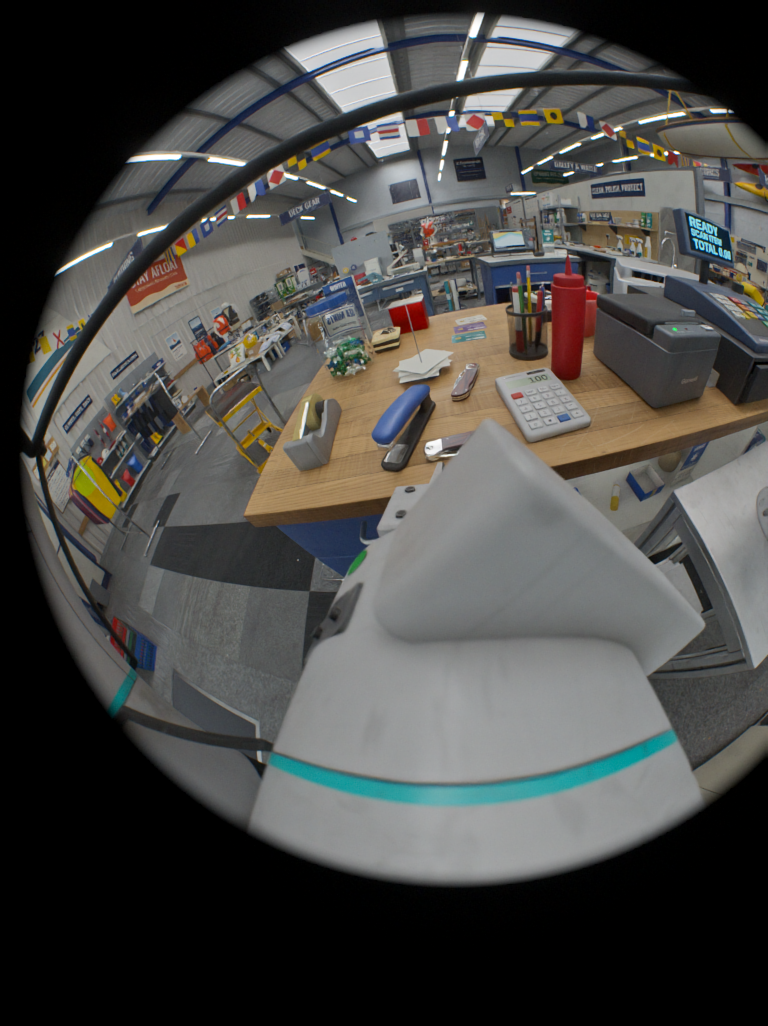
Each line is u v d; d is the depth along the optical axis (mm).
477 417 395
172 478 2282
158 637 779
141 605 946
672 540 800
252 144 2090
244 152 2196
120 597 939
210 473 2096
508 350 535
